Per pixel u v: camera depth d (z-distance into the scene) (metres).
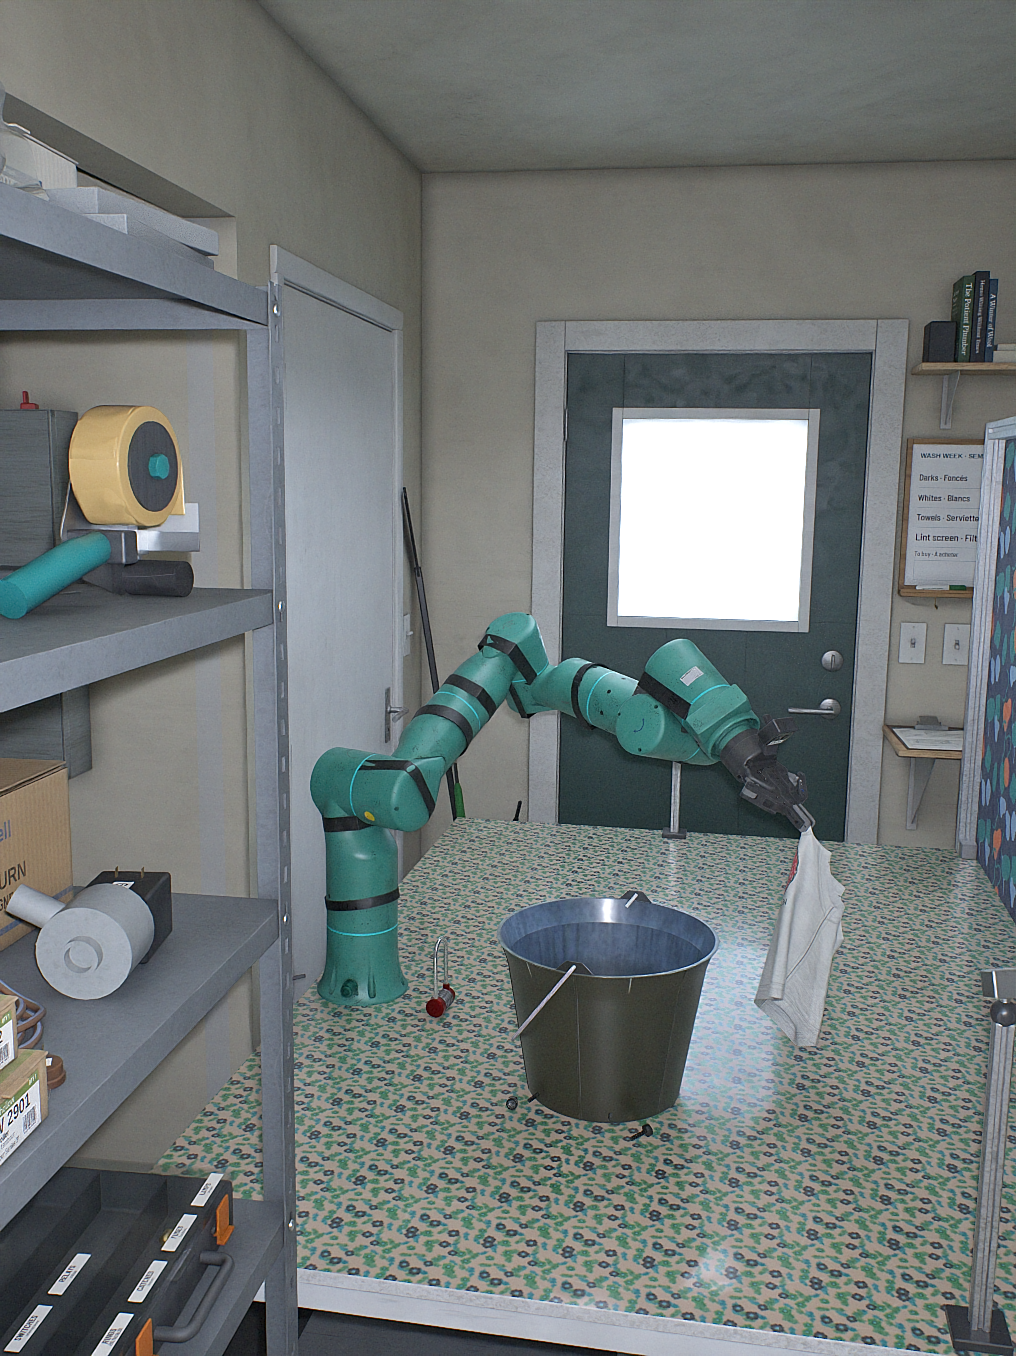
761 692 3.654
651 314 3.535
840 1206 1.566
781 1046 2.005
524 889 2.748
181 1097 2.517
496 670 2.256
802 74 2.650
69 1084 0.897
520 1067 1.922
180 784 2.411
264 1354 2.380
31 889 1.055
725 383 3.535
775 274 3.466
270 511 1.229
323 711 2.850
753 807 3.711
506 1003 2.154
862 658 3.578
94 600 1.113
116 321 1.220
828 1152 1.691
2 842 1.135
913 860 2.997
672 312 3.525
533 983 1.741
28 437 2.237
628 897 1.980
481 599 3.740
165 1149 2.542
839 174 3.401
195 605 1.083
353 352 2.975
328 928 2.166
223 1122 1.747
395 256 3.315
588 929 1.977
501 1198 1.573
